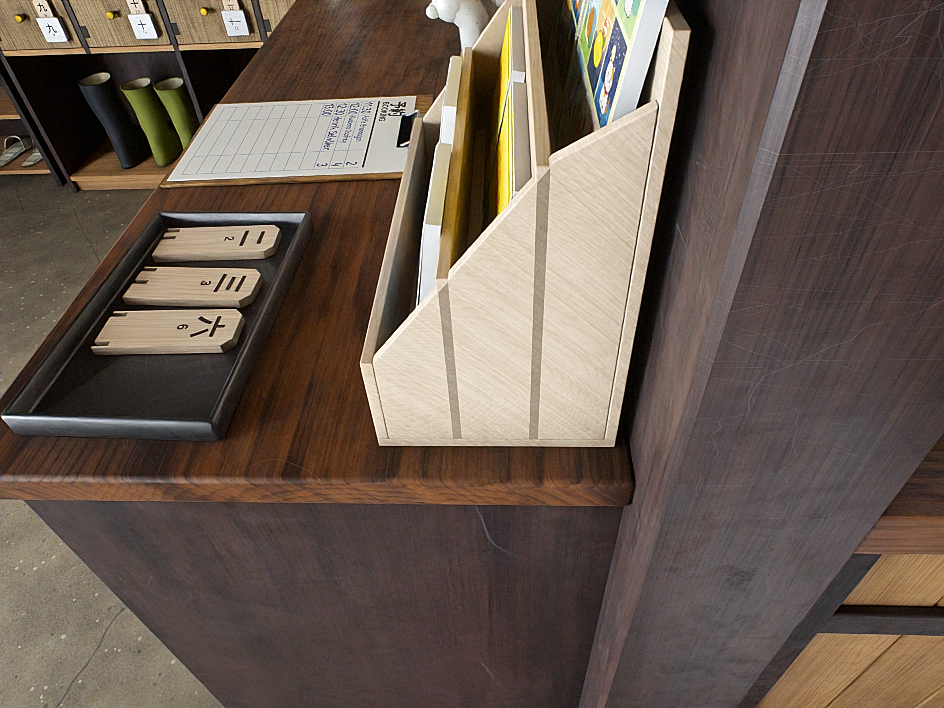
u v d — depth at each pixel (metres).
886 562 0.494
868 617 0.540
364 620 0.627
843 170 0.212
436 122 0.629
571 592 0.566
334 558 0.539
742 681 0.540
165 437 0.461
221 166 0.741
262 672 0.743
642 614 0.456
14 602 1.279
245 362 0.495
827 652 0.620
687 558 0.397
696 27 0.282
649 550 0.396
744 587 0.421
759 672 0.524
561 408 0.415
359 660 0.703
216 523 0.507
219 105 0.863
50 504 0.497
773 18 0.200
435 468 0.436
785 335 0.264
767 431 0.308
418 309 0.363
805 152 0.208
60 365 0.513
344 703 0.810
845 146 0.206
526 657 0.677
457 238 0.397
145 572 0.573
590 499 0.434
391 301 0.458
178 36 2.015
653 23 0.266
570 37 0.445
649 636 0.483
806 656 0.629
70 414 0.479
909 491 0.372
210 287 0.567
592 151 0.289
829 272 0.241
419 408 0.420
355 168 0.723
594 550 0.512
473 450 0.445
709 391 0.290
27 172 2.441
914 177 0.212
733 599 0.434
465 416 0.424
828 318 0.257
